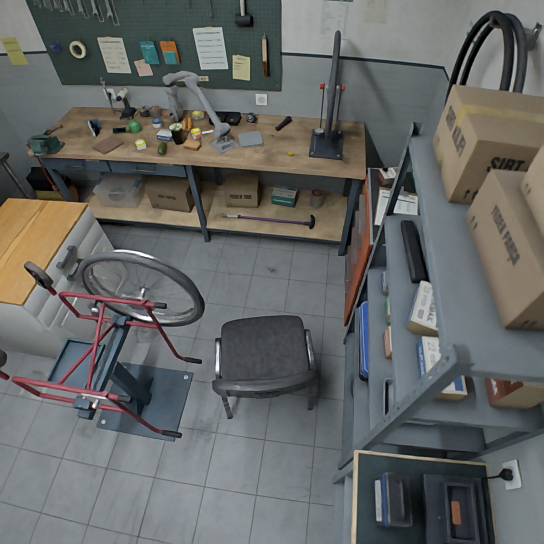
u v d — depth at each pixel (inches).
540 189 25.59
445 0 72.09
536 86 44.14
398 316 44.84
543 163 25.28
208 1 77.90
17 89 102.26
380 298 63.71
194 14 80.57
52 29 85.65
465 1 70.86
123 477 74.90
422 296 43.90
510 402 36.33
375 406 52.08
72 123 99.75
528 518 36.84
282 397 86.47
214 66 90.82
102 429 80.98
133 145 92.01
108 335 95.99
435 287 30.45
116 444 79.06
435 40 79.33
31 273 57.99
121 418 82.20
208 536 68.68
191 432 81.16
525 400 35.40
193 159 87.96
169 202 112.04
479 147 30.94
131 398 51.38
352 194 92.56
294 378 57.22
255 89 94.93
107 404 53.78
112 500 72.05
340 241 108.78
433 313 42.42
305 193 120.54
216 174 119.06
